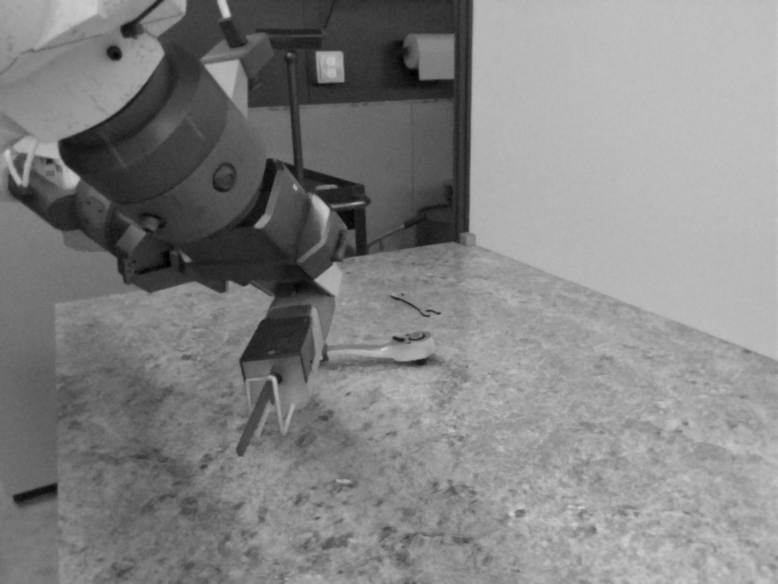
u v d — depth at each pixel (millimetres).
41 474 1764
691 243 972
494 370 875
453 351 937
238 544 561
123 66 283
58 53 220
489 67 1344
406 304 1132
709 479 633
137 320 1089
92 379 878
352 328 1031
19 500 1813
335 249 415
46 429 1737
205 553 552
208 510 606
